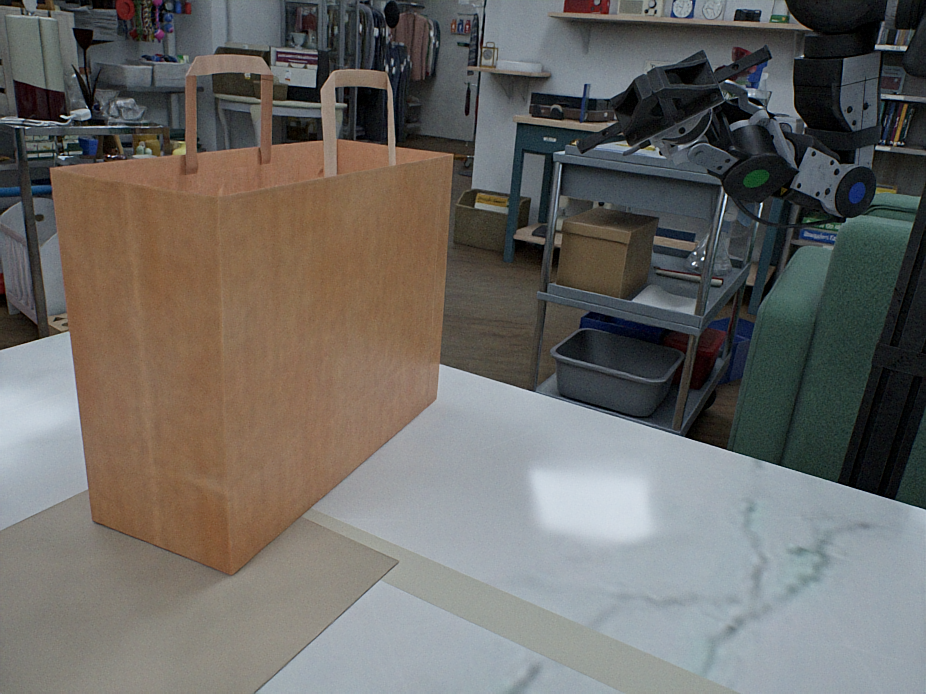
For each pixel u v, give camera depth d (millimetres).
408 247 634
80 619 443
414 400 716
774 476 675
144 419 477
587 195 1854
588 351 2265
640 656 453
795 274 1943
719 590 518
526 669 437
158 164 521
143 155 2870
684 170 1699
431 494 603
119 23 4842
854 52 761
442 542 544
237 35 5337
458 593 494
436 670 430
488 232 4416
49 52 2169
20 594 459
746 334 2998
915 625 500
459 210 4472
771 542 577
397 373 668
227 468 461
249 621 453
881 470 834
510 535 559
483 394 791
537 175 4513
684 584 521
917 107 3469
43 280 2476
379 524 559
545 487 626
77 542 509
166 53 5186
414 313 675
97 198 433
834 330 1663
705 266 1736
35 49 2149
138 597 464
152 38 4819
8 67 2279
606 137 675
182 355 446
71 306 472
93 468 513
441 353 2835
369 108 7815
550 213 1887
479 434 706
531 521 578
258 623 452
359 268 563
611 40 4088
